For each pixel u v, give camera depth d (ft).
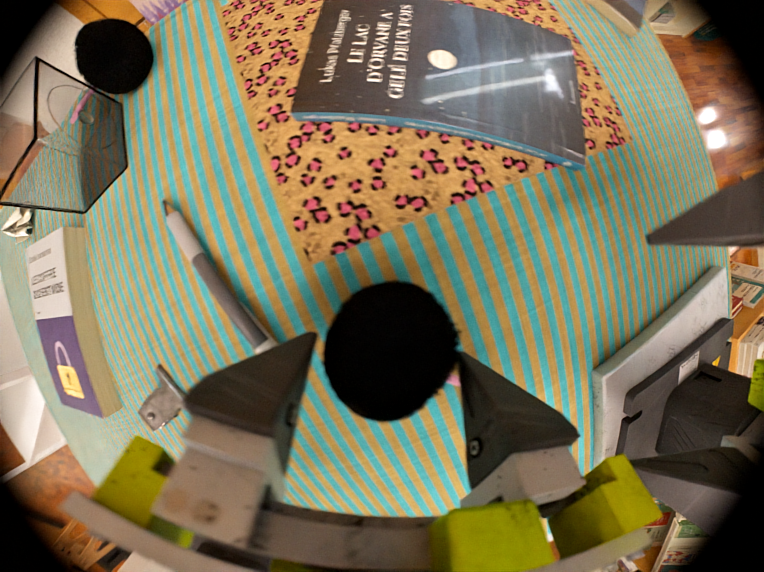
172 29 0.405
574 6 0.372
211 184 0.452
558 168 0.432
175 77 0.424
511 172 0.424
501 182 0.427
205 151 0.445
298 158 0.432
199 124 0.438
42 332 0.432
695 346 0.390
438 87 0.375
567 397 0.480
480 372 0.312
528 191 0.440
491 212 0.446
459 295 0.463
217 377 0.207
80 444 0.566
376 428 0.493
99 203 0.460
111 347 0.501
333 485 0.515
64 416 0.555
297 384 0.256
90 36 0.240
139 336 0.492
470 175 0.428
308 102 0.384
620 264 0.446
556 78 0.360
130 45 0.313
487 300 0.462
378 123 0.415
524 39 0.352
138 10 0.746
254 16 0.393
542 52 0.354
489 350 0.471
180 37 0.409
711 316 0.398
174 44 0.411
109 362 0.507
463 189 0.431
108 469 0.569
